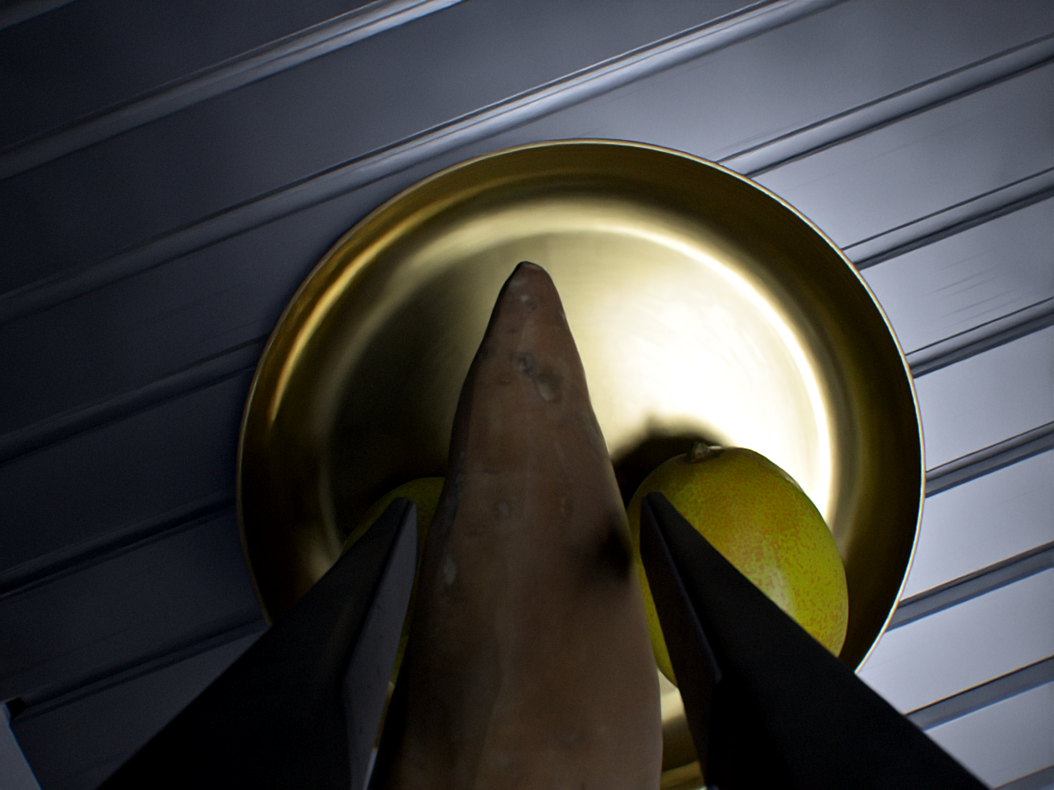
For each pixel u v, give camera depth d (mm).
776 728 85
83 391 278
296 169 272
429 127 273
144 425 281
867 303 264
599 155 258
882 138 281
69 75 265
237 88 269
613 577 145
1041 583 304
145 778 78
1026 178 285
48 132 268
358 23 275
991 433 296
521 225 276
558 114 274
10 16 273
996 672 308
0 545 283
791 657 98
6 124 266
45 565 297
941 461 296
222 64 268
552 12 270
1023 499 300
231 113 269
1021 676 317
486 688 130
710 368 286
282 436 274
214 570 288
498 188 267
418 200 258
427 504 236
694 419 288
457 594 142
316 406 279
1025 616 306
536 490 145
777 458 291
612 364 284
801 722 85
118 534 297
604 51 272
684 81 275
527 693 129
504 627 135
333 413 281
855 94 278
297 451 279
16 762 297
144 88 267
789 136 280
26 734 292
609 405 286
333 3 266
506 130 275
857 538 290
